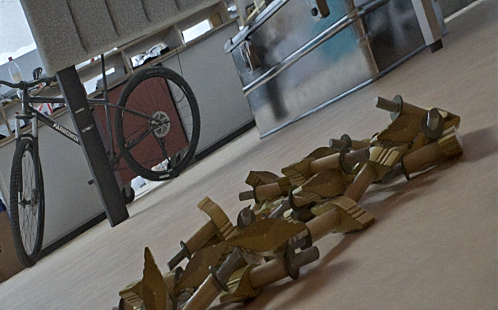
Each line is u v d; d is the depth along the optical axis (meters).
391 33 1.811
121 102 4.486
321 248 0.427
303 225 0.384
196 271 0.429
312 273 0.384
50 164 4.790
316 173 0.472
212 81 5.389
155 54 8.009
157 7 2.847
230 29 5.502
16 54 12.316
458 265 0.272
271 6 2.061
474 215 0.318
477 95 0.634
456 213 0.336
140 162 5.042
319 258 0.406
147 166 5.062
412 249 0.323
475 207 0.328
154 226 1.429
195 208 1.261
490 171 0.372
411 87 1.068
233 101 5.451
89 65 4.909
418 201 0.399
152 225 1.492
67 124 4.868
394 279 0.299
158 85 5.161
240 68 2.381
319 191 0.446
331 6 1.823
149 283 0.425
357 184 0.456
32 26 2.569
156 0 2.848
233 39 2.336
